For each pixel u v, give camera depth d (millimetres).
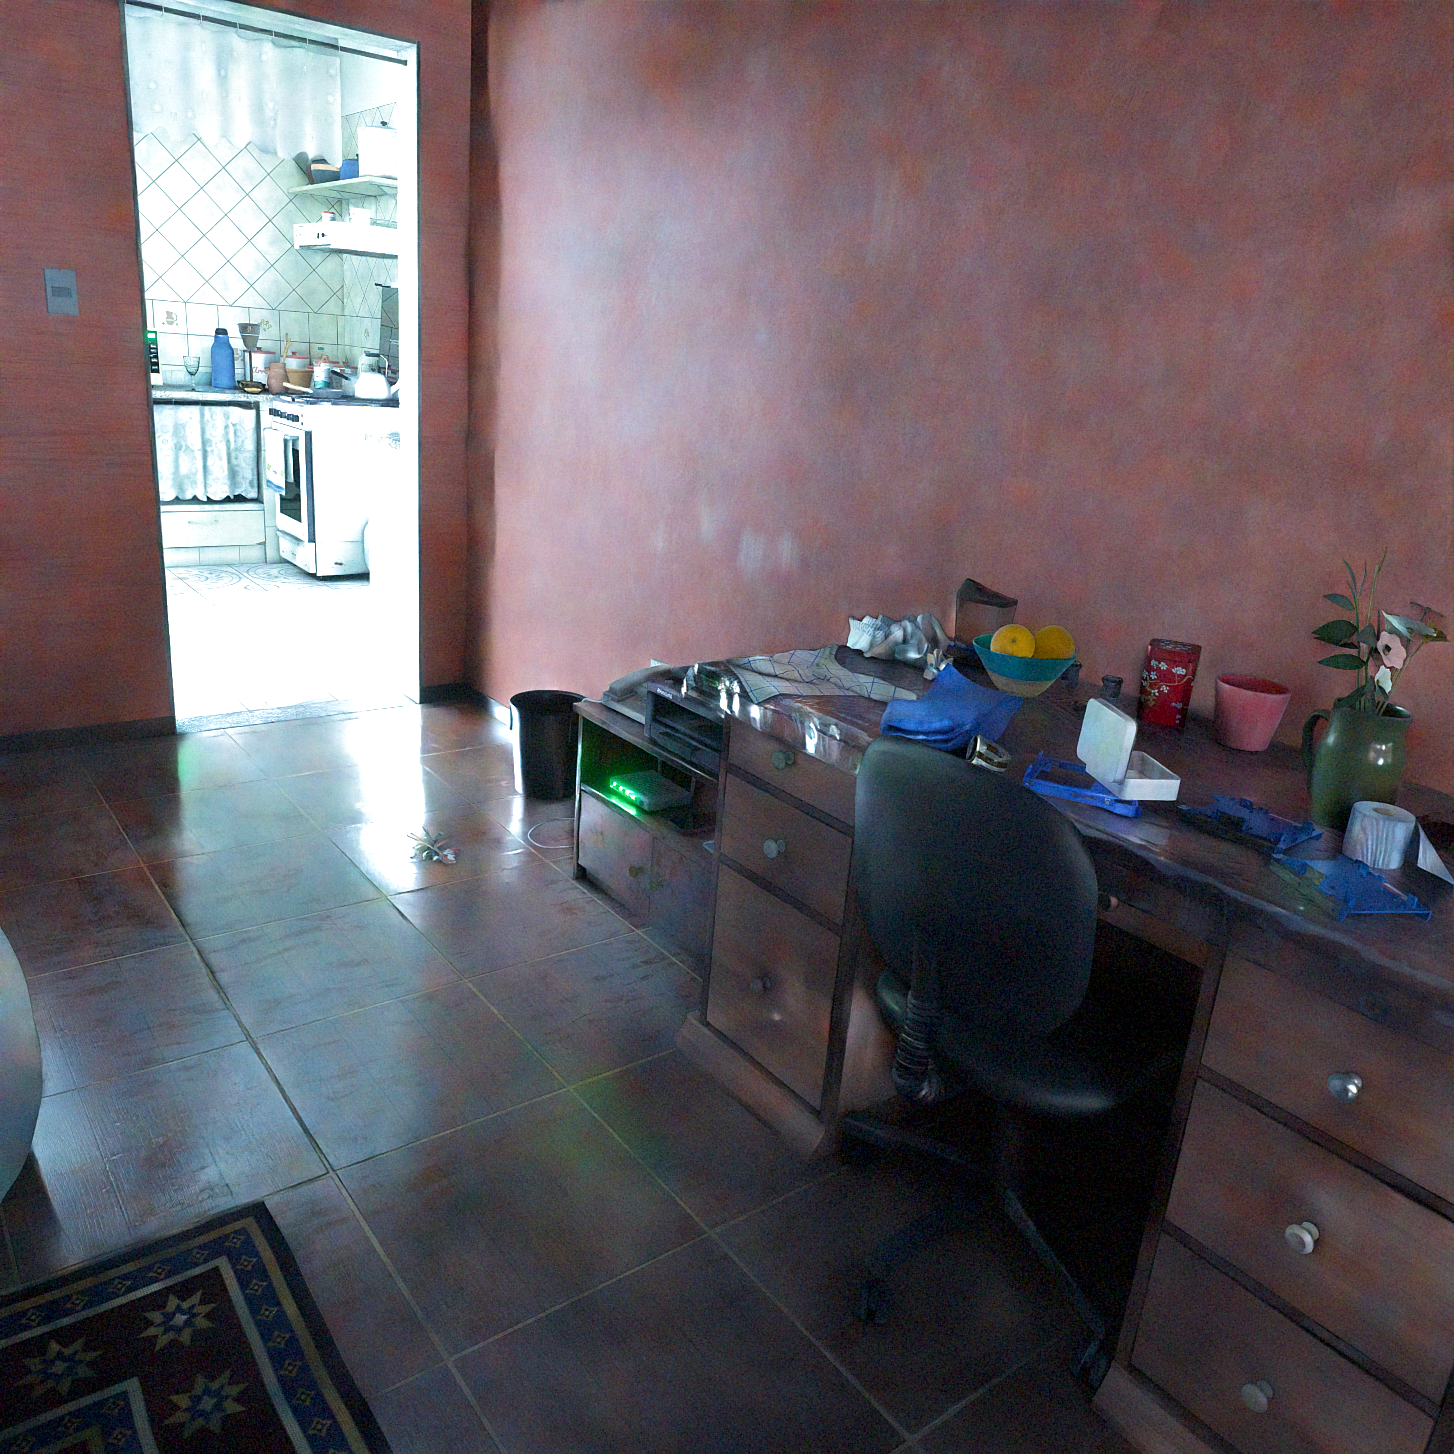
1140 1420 1498
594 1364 1549
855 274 2453
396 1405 1467
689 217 2870
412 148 3631
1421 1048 1180
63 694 3448
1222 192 1813
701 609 3041
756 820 2012
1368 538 1708
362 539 5985
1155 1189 1458
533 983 2442
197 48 3232
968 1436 1490
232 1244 1685
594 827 2816
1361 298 1674
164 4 5740
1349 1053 1240
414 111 3587
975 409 2249
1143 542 2000
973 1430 1499
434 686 4174
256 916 2618
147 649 3554
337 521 5879
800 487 2675
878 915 1581
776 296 2656
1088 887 1334
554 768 3379
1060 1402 1550
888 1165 1979
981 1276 1754
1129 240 1948
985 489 2254
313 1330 1554
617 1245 1755
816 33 2452
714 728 2494
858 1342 1618
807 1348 1601
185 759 3483
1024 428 2164
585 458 3398
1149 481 1976
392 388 5923
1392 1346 1244
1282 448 1791
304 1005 2297
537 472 3633
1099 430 2040
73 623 3409
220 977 2369
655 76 2905
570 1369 1538
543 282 3457
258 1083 2054
